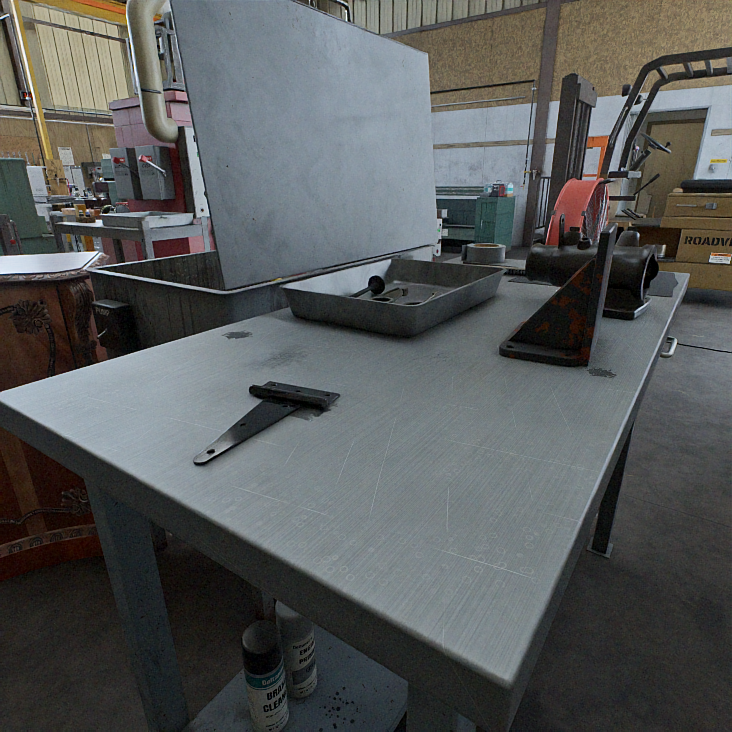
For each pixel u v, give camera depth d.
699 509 1.797
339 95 1.205
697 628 1.323
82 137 11.055
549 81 7.778
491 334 0.815
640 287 0.882
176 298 1.100
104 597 1.442
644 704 1.134
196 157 2.661
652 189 10.513
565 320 0.693
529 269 1.012
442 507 0.386
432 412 0.544
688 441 2.260
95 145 11.312
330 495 0.402
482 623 0.285
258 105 1.005
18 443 1.438
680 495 1.877
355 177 1.287
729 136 6.769
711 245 4.394
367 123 1.307
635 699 1.145
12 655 1.268
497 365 0.679
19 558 1.515
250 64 0.979
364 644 0.310
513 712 0.269
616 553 1.590
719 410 2.556
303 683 0.901
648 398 2.703
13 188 3.172
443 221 8.710
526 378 0.634
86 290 1.334
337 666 0.972
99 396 0.594
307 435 0.498
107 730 1.092
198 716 0.883
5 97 9.945
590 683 1.182
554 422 0.519
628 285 0.897
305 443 0.482
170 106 2.562
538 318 0.710
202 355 0.730
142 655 0.761
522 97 8.048
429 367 0.674
